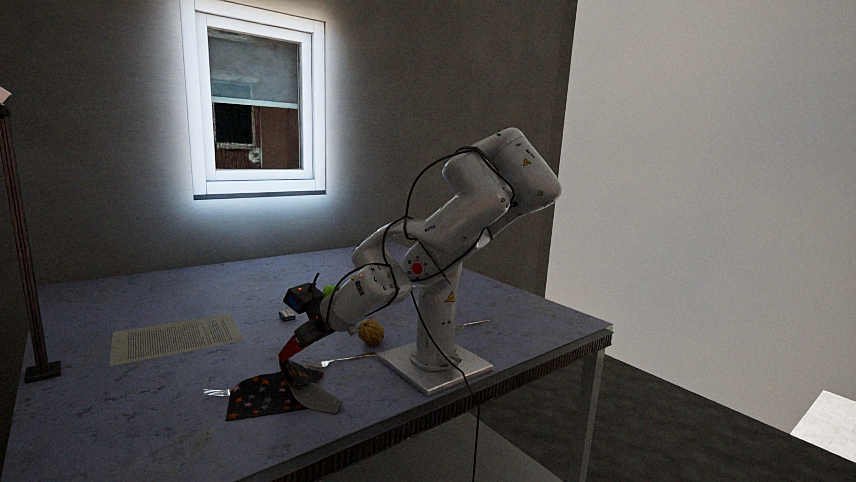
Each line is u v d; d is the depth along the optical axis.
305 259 1.990
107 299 1.432
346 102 2.182
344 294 0.814
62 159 1.562
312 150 2.170
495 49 2.717
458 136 2.675
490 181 0.798
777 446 2.287
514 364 1.141
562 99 3.216
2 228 1.502
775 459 2.189
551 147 3.250
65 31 1.500
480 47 2.640
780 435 2.378
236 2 1.802
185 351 1.125
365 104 2.248
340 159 2.224
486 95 2.748
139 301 1.428
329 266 1.903
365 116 2.262
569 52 3.158
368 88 2.241
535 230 3.333
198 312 1.366
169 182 1.781
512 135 0.859
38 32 1.460
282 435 0.833
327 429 0.856
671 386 2.817
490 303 1.562
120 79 1.617
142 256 1.775
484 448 1.800
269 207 2.051
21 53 1.445
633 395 2.693
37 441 0.786
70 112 1.550
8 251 1.523
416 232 0.834
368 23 2.170
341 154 2.222
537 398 2.612
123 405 0.898
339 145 2.206
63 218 1.597
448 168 0.819
